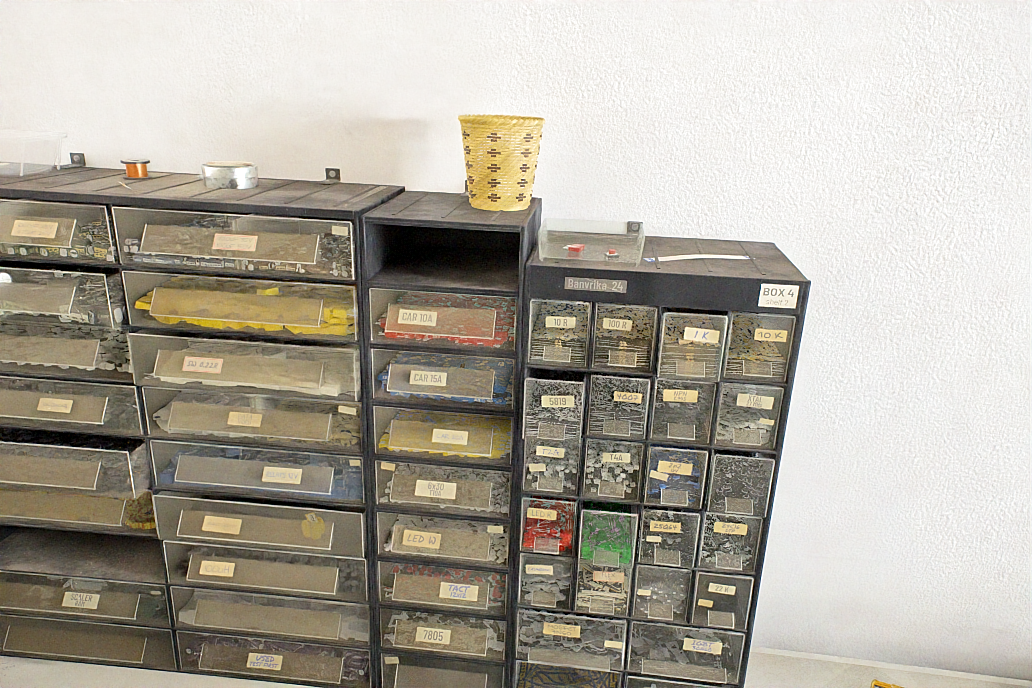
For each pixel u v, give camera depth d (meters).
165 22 0.885
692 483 0.808
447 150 0.896
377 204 0.808
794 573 1.034
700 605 0.896
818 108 0.835
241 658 0.975
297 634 0.918
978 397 0.923
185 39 0.888
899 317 0.902
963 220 0.857
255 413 0.845
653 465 0.816
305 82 0.889
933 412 0.936
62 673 0.974
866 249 0.880
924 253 0.874
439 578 0.923
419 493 0.836
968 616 1.025
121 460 0.896
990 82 0.809
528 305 0.759
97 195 0.772
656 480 0.815
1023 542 0.980
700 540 0.827
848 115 0.834
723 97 0.842
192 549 0.965
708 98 0.844
